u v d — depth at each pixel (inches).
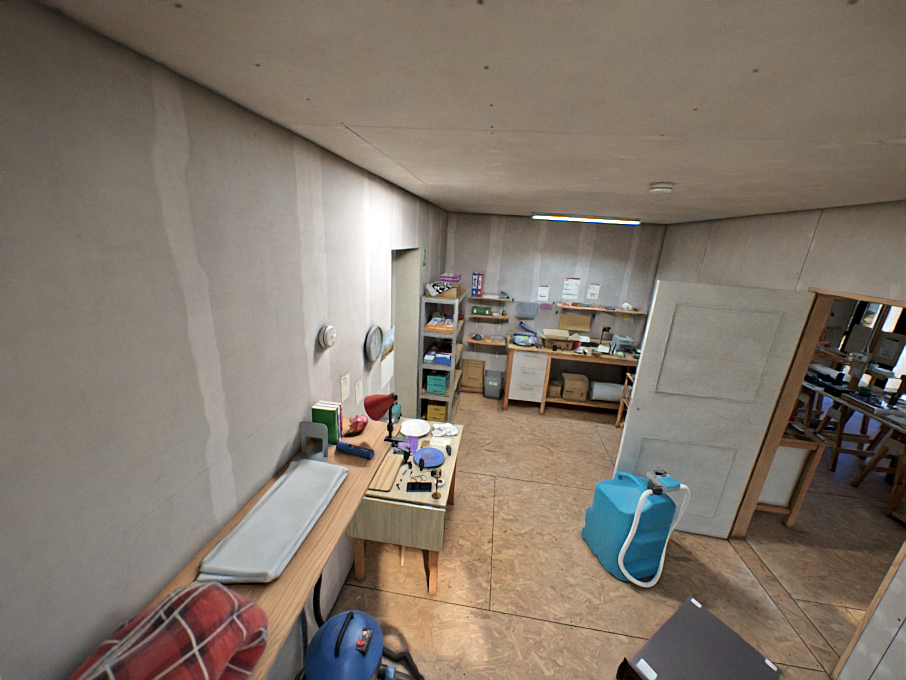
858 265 76.29
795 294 86.38
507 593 86.82
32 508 24.58
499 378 188.85
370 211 80.01
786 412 96.40
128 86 28.01
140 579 33.12
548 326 190.48
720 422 98.13
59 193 24.37
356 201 72.12
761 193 71.75
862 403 135.05
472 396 193.82
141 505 32.51
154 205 31.00
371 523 78.97
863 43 20.89
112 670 24.22
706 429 99.34
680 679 66.02
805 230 90.64
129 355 30.12
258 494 48.85
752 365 92.59
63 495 26.34
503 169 65.00
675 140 41.40
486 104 34.25
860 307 225.87
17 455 23.52
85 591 28.49
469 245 184.08
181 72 31.55
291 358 54.37
